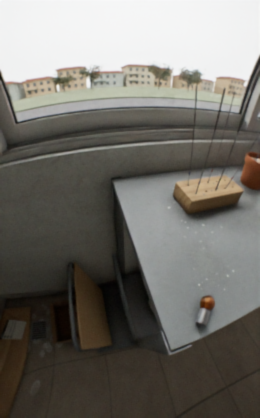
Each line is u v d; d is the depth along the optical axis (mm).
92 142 411
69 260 726
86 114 398
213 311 192
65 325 805
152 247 283
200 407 548
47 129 395
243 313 183
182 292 219
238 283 220
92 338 516
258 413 552
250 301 194
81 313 524
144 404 550
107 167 451
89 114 401
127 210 358
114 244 722
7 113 332
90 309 635
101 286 1000
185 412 539
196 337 167
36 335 740
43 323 798
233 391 577
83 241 652
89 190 488
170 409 542
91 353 695
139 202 379
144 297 839
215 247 278
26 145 399
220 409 548
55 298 935
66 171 425
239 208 358
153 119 453
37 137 401
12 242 552
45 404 555
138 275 944
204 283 227
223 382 593
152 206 368
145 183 441
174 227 319
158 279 237
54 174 421
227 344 696
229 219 332
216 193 338
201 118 482
